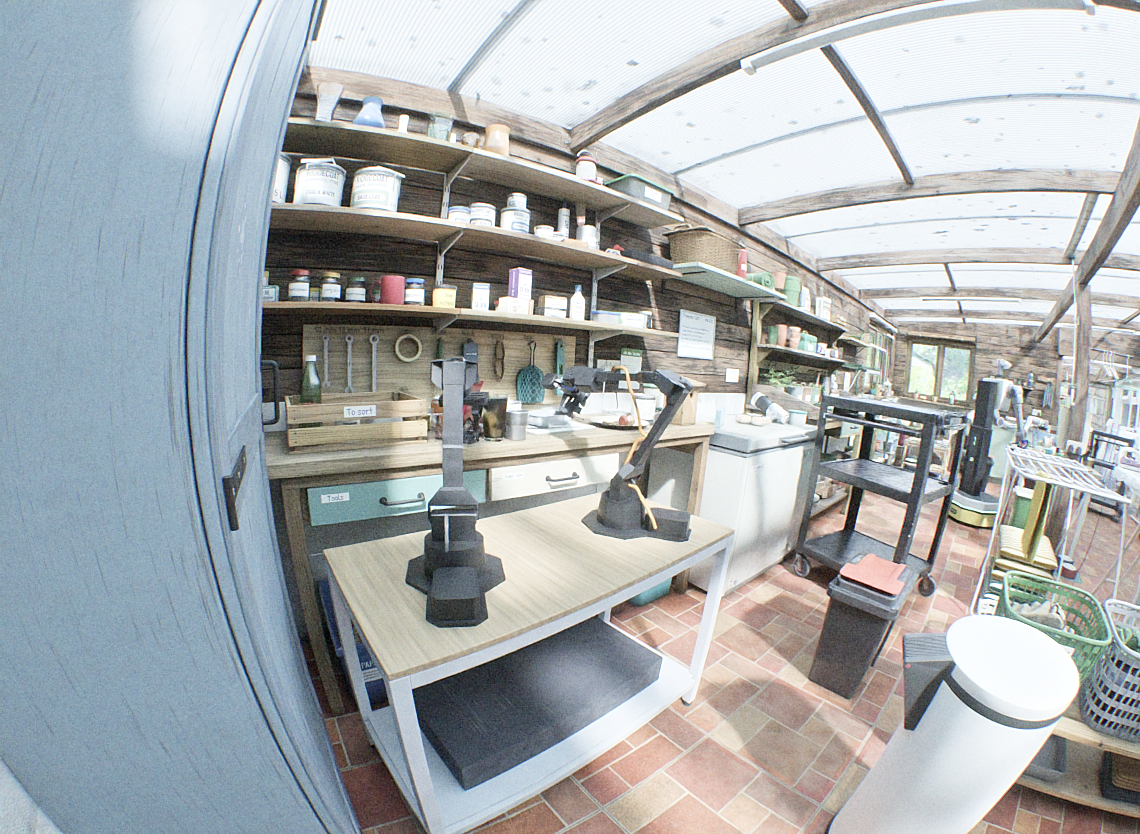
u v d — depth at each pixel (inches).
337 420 41.72
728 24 35.62
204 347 10.82
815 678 51.86
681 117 60.37
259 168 18.32
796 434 82.45
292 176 44.65
